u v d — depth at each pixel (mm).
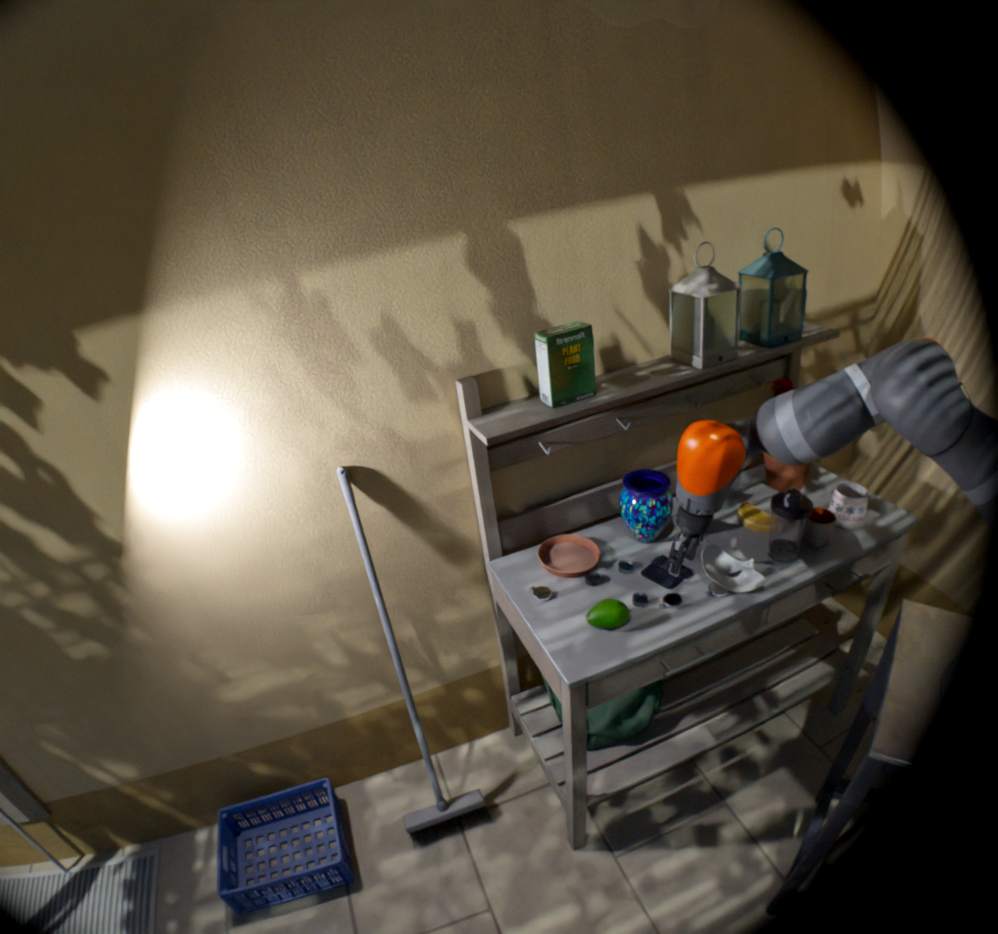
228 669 1535
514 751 1860
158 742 1589
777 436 890
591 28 1079
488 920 1380
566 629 1255
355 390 1289
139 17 890
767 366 1529
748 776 1562
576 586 1375
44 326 1067
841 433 823
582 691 1165
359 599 1544
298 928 1447
